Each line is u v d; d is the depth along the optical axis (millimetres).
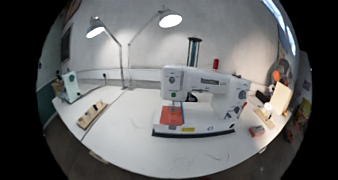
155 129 299
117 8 395
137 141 263
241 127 333
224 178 396
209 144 270
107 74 668
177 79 276
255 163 374
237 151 208
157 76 694
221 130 312
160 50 635
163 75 271
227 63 665
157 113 334
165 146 263
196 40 373
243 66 663
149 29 550
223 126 300
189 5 441
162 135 310
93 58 614
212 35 563
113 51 612
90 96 470
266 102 517
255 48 549
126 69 665
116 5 370
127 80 749
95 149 154
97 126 259
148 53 644
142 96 591
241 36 523
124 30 532
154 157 214
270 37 400
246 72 689
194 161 206
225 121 300
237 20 447
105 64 663
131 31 545
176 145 271
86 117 260
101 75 675
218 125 294
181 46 621
